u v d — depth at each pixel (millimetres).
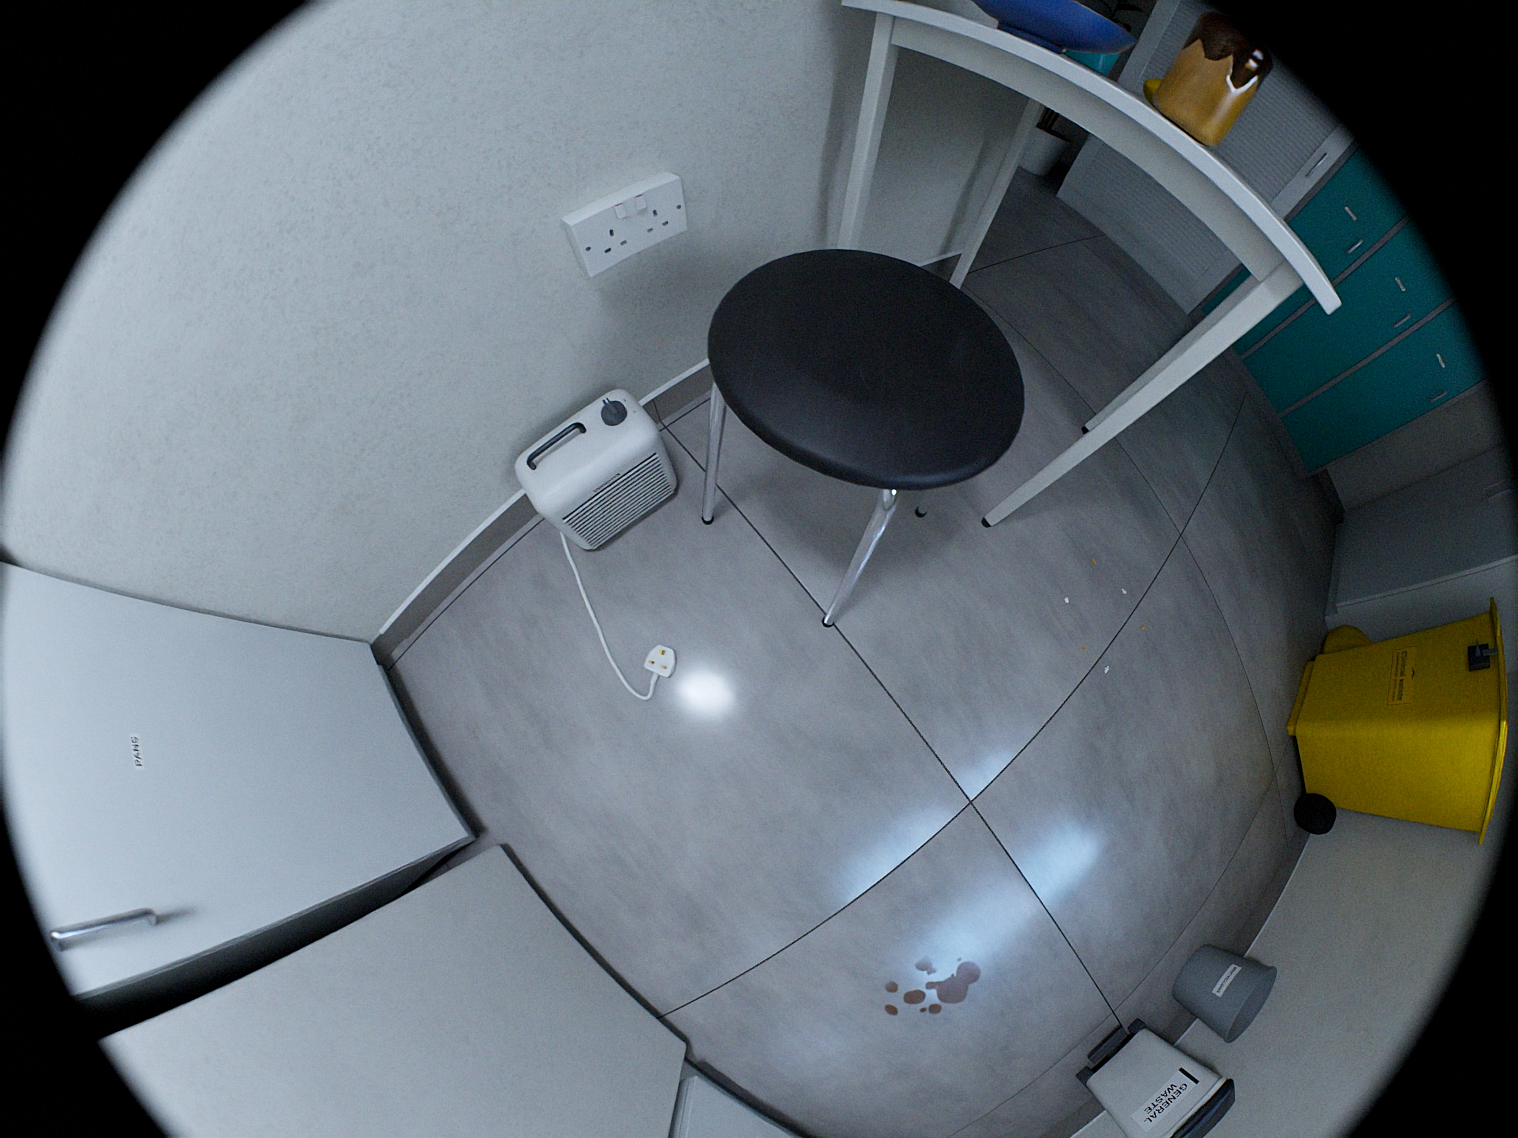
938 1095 616
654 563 771
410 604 683
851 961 679
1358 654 490
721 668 749
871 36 183
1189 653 755
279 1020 119
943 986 666
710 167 351
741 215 456
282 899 222
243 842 213
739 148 337
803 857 708
